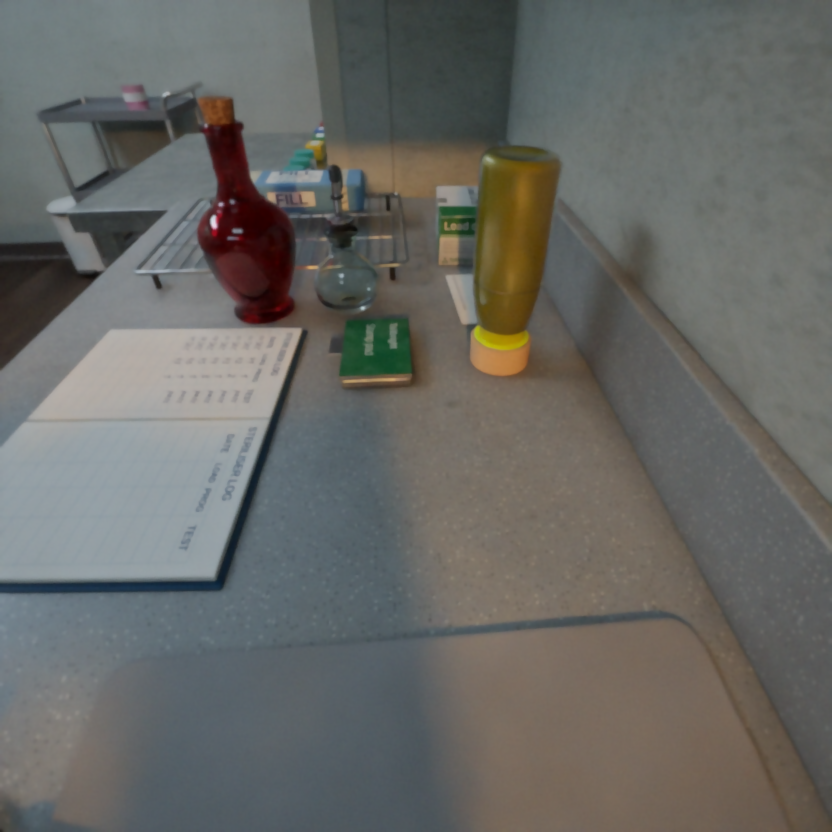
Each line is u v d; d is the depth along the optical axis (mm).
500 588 301
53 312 2326
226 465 367
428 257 690
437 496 357
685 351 332
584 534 333
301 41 2267
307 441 399
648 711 246
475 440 403
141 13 2145
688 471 319
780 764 230
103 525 323
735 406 286
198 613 285
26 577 293
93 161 2519
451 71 799
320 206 743
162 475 358
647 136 388
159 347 490
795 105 242
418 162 888
